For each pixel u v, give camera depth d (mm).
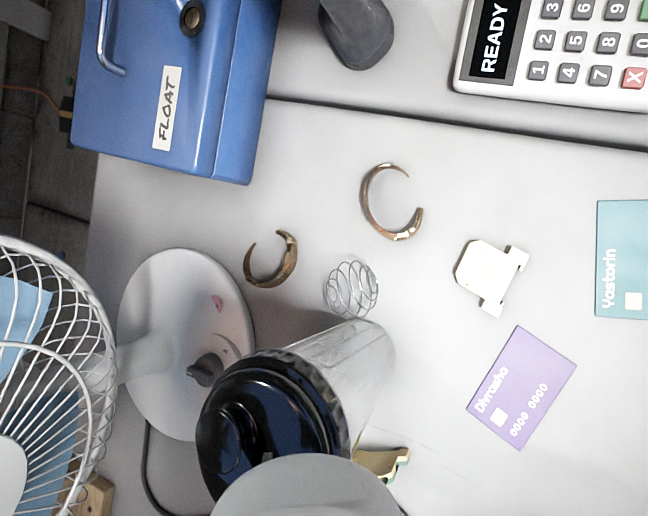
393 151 384
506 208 347
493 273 344
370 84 392
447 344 367
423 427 376
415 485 380
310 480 132
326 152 410
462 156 360
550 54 315
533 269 339
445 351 368
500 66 328
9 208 1718
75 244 1640
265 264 440
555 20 313
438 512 372
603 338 320
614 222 315
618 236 314
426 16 370
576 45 304
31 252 258
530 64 317
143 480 506
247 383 209
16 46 1626
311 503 121
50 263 271
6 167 1677
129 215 517
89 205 1605
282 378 208
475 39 335
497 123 354
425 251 374
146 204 505
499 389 349
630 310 312
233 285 445
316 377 218
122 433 527
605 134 321
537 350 337
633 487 314
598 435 323
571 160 327
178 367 440
